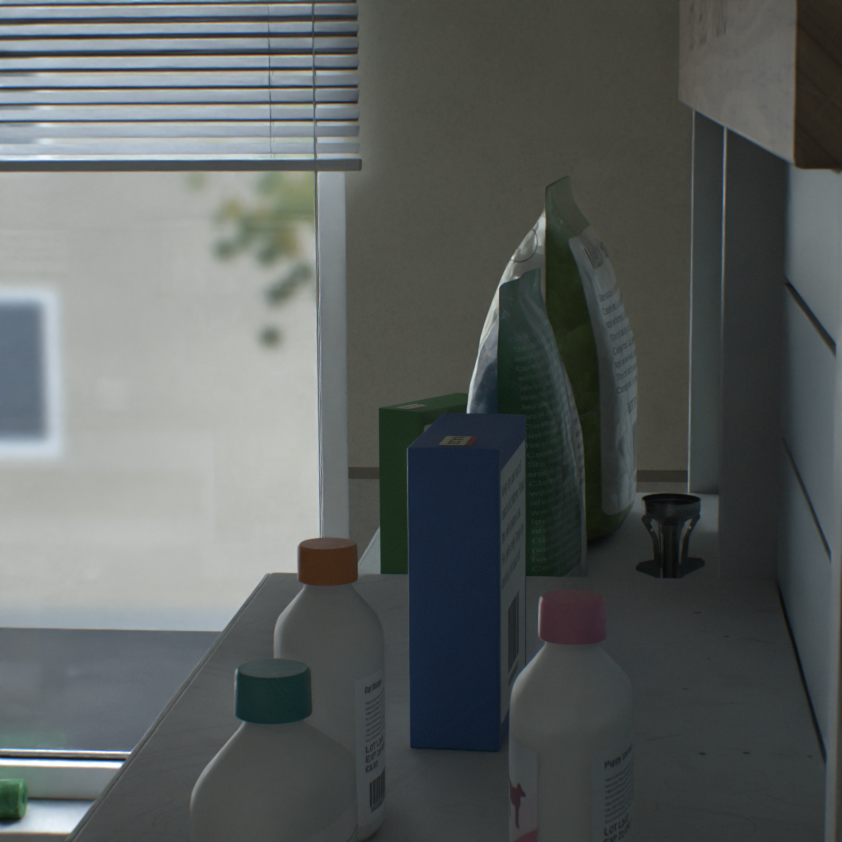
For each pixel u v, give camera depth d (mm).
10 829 2958
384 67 2776
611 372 1936
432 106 2778
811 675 1129
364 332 2833
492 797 983
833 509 602
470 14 2755
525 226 2791
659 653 1227
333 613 917
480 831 938
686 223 2770
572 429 1575
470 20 2756
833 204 1025
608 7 2737
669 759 1036
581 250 1927
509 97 2767
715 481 2224
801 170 1227
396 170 2795
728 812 961
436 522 1035
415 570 1041
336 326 2932
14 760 3098
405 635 1271
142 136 2782
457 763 1032
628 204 2773
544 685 817
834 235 1018
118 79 2785
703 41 1353
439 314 2820
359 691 905
